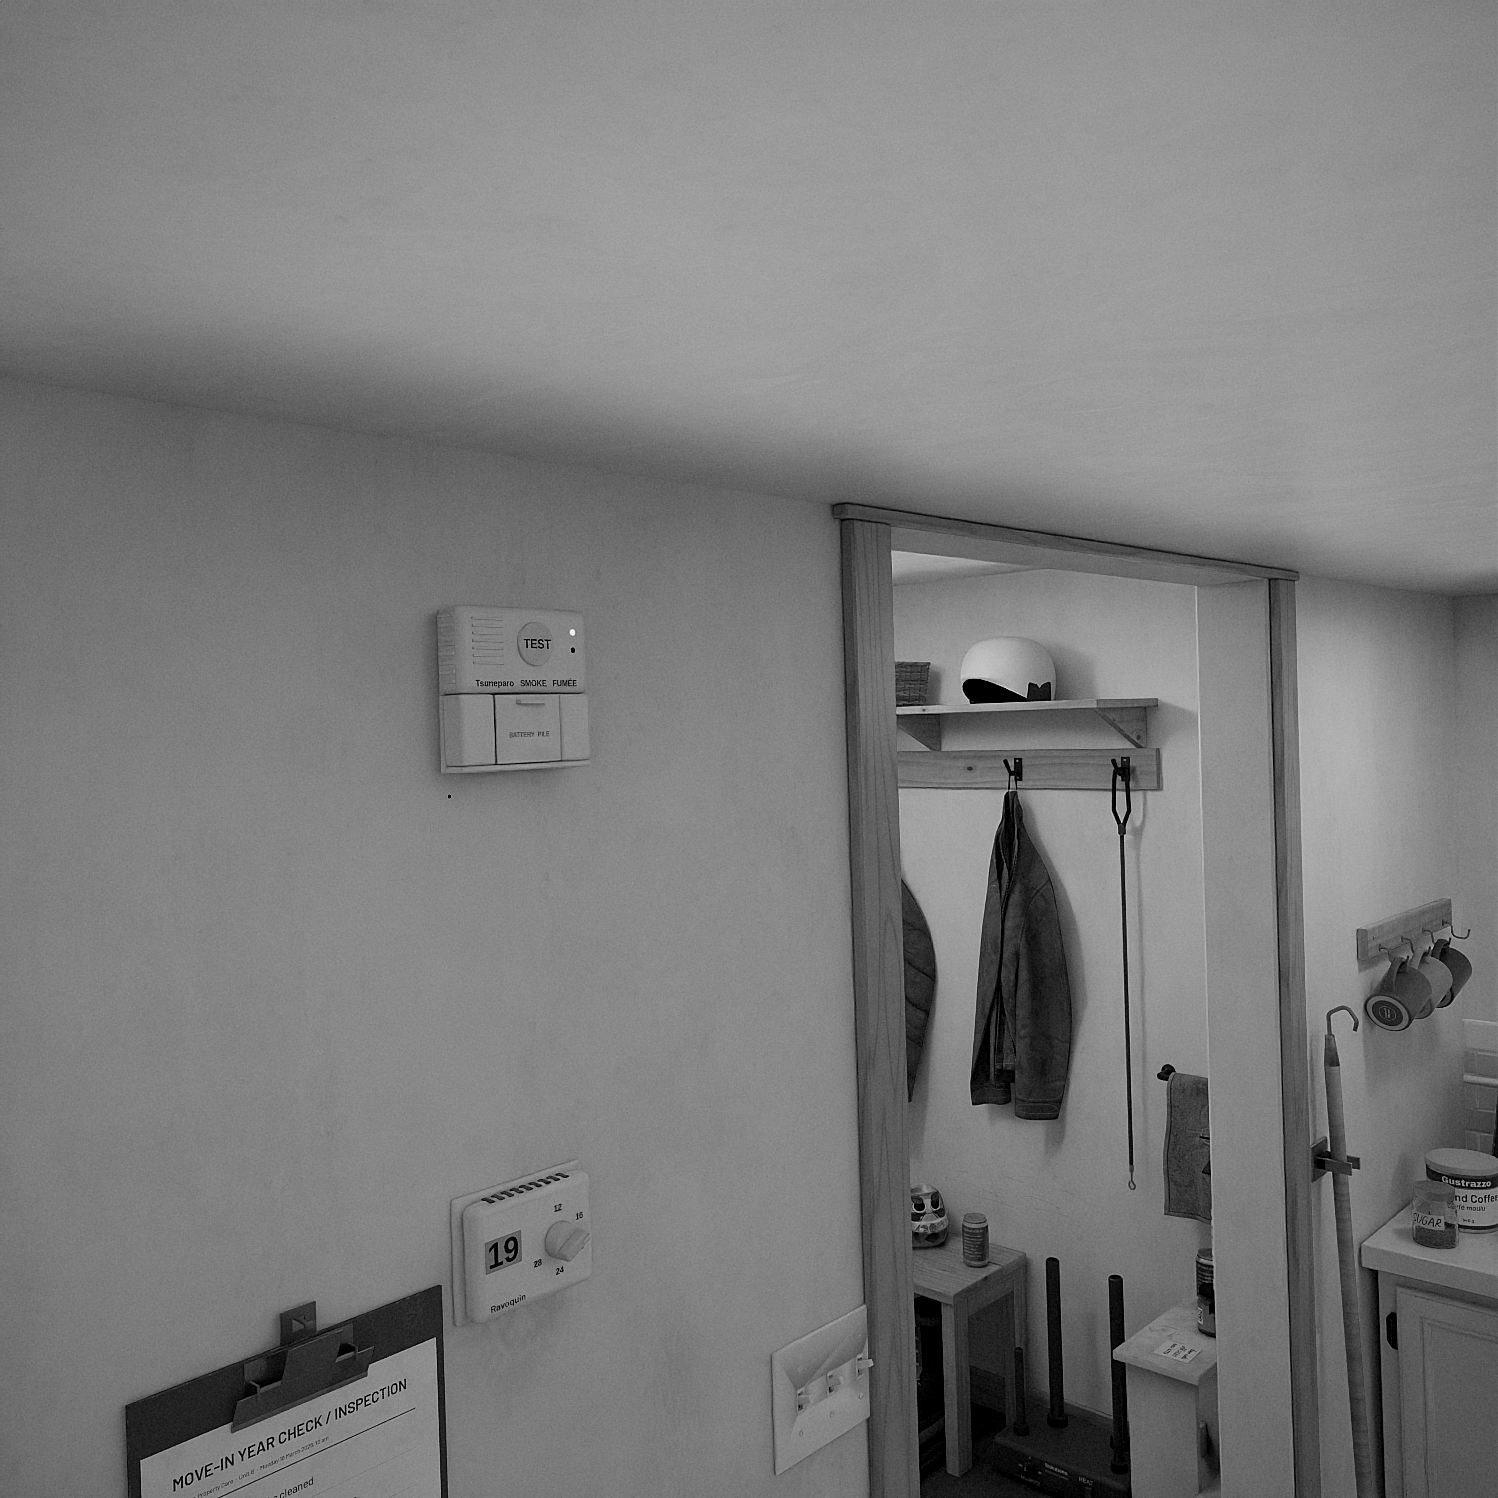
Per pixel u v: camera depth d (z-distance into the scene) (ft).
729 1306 4.119
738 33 1.429
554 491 3.664
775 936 4.290
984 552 5.561
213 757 2.967
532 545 3.607
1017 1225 11.900
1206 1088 10.422
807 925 4.404
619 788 3.821
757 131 1.665
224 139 1.645
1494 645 9.223
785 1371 4.276
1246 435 3.608
